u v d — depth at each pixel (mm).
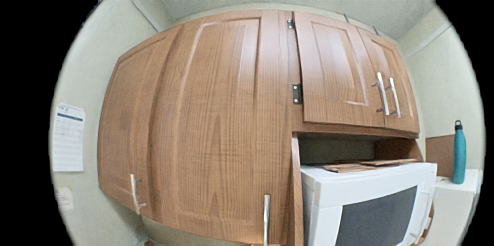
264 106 288
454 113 250
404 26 446
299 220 222
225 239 266
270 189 275
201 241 565
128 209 468
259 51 301
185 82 303
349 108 288
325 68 304
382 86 249
